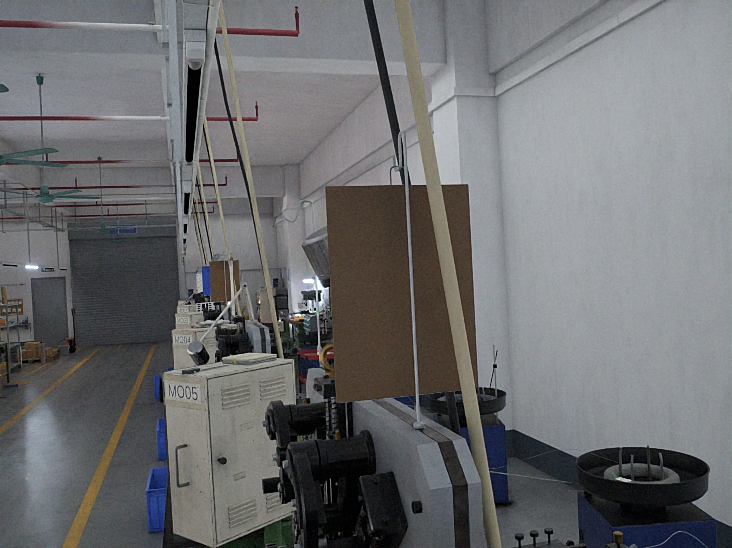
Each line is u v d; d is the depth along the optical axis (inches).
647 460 132.15
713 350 151.97
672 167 161.89
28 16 212.68
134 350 703.62
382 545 39.51
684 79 156.20
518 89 233.01
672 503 117.37
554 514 190.42
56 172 591.14
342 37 240.81
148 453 280.93
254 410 97.37
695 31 151.82
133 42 221.44
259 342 112.36
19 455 286.10
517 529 181.21
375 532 35.76
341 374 37.89
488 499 37.14
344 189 38.02
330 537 47.73
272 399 100.17
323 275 51.38
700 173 153.10
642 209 173.49
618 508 127.98
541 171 221.26
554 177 213.77
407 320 38.97
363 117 416.13
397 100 351.39
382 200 38.62
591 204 195.20
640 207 174.22
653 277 170.73
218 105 406.13
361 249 38.26
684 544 119.48
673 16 158.32
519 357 242.56
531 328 233.09
